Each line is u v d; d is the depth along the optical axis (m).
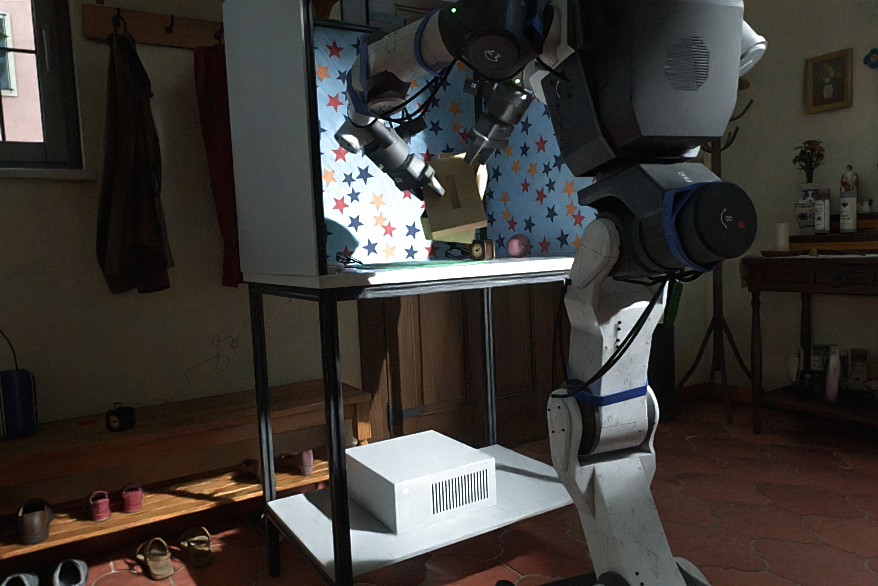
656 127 0.956
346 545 1.380
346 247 1.984
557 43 1.039
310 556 1.534
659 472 2.544
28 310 1.946
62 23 2.067
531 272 1.618
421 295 2.676
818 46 3.030
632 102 0.935
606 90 0.987
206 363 2.227
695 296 3.611
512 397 2.955
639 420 1.179
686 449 2.798
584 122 1.036
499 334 2.899
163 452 1.835
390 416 2.605
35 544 1.690
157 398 2.148
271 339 2.344
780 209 3.248
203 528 2.043
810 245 2.879
